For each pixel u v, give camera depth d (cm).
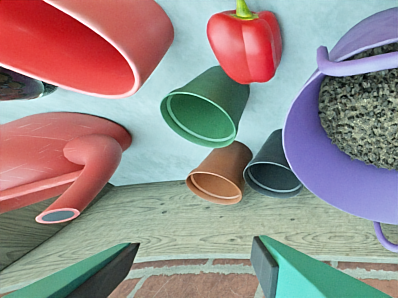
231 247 43.3
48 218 33.4
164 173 59.1
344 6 29.5
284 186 44.3
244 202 49.6
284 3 30.2
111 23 26.3
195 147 51.1
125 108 46.1
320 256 38.3
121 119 48.2
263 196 49.3
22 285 52.4
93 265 6.2
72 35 32.4
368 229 39.0
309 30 32.0
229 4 31.2
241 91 36.4
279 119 42.9
